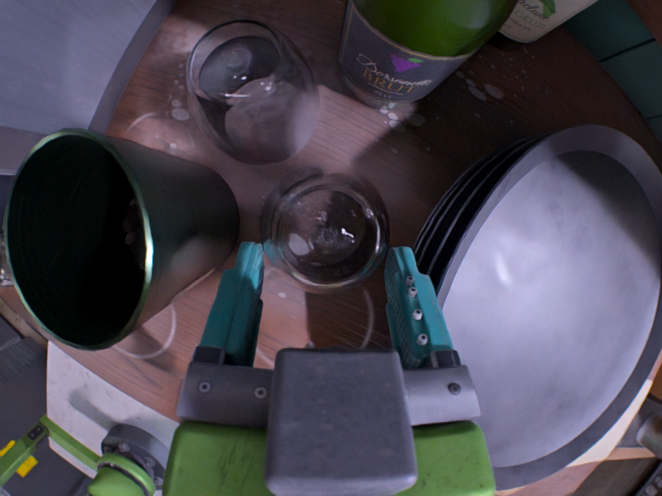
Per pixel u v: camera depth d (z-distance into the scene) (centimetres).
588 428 22.1
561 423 21.7
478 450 6.7
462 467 6.4
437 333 11.4
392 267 15.9
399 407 6.1
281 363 6.9
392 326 14.6
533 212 18.3
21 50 9.3
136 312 10.8
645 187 17.9
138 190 10.1
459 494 5.8
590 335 20.1
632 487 182.7
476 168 21.5
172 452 6.6
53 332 11.0
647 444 40.8
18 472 51.8
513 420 21.1
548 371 20.5
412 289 13.1
